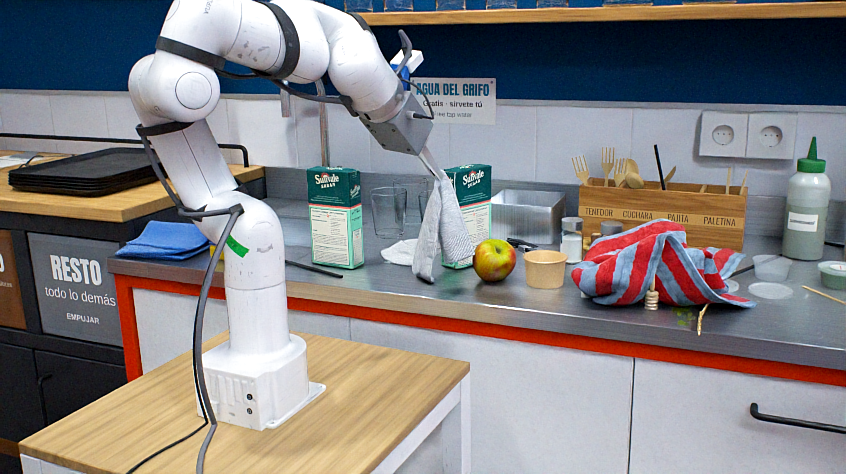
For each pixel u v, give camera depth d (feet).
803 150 4.967
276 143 6.476
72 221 5.367
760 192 5.127
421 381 3.782
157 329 5.098
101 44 6.924
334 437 3.295
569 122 5.496
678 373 3.826
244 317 3.408
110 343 5.539
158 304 5.040
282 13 3.235
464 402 3.965
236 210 3.293
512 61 5.545
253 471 3.060
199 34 3.023
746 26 4.917
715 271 3.778
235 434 3.337
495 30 5.537
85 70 7.067
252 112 6.491
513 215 5.101
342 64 3.436
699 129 5.176
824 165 4.524
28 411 6.044
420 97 5.861
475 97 5.696
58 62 7.167
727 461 3.841
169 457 3.172
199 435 3.335
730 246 4.769
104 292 5.434
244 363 3.431
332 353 4.120
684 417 3.870
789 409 3.663
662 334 3.724
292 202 6.393
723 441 3.824
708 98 5.107
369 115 3.654
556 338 3.993
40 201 5.405
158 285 4.955
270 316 3.430
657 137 5.292
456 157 5.890
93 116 7.166
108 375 5.599
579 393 4.056
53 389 5.867
